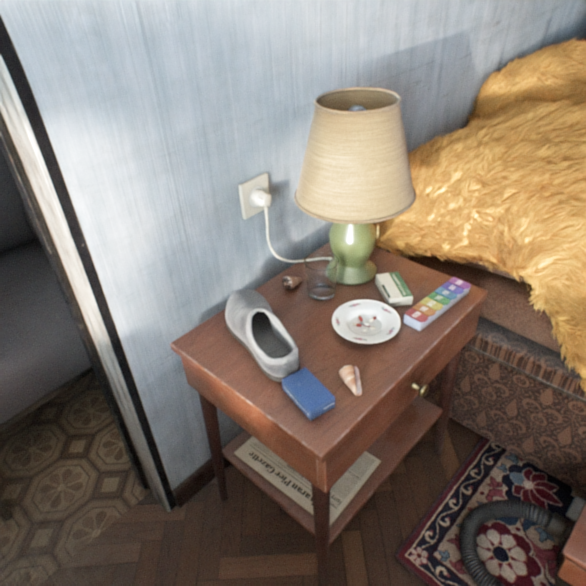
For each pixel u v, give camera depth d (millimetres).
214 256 1111
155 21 810
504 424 1357
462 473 1397
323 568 1084
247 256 1192
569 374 1151
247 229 1155
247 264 1203
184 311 1109
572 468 1270
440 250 1230
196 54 886
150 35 813
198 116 939
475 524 1230
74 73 751
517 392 1273
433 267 1329
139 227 938
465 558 1188
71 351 1333
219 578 1220
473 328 1150
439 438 1411
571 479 1289
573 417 1194
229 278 1175
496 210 1116
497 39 1688
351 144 922
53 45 719
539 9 1822
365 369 940
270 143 1103
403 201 998
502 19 1657
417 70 1413
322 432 831
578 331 1085
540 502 1320
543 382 1215
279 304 1117
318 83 1140
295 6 1007
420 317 1012
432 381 1475
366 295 1124
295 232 1292
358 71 1227
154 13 804
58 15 711
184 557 1266
